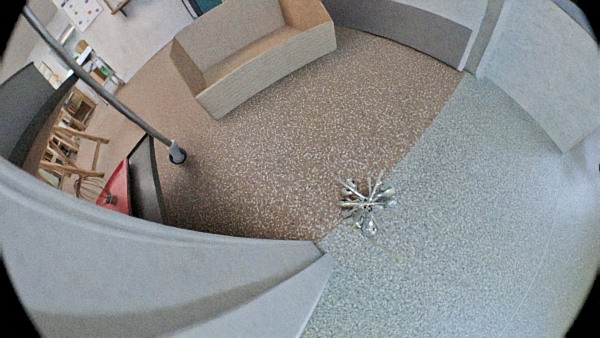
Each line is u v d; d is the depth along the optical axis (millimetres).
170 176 605
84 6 599
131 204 360
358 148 478
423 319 250
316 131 533
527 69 273
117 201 368
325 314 315
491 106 418
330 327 297
